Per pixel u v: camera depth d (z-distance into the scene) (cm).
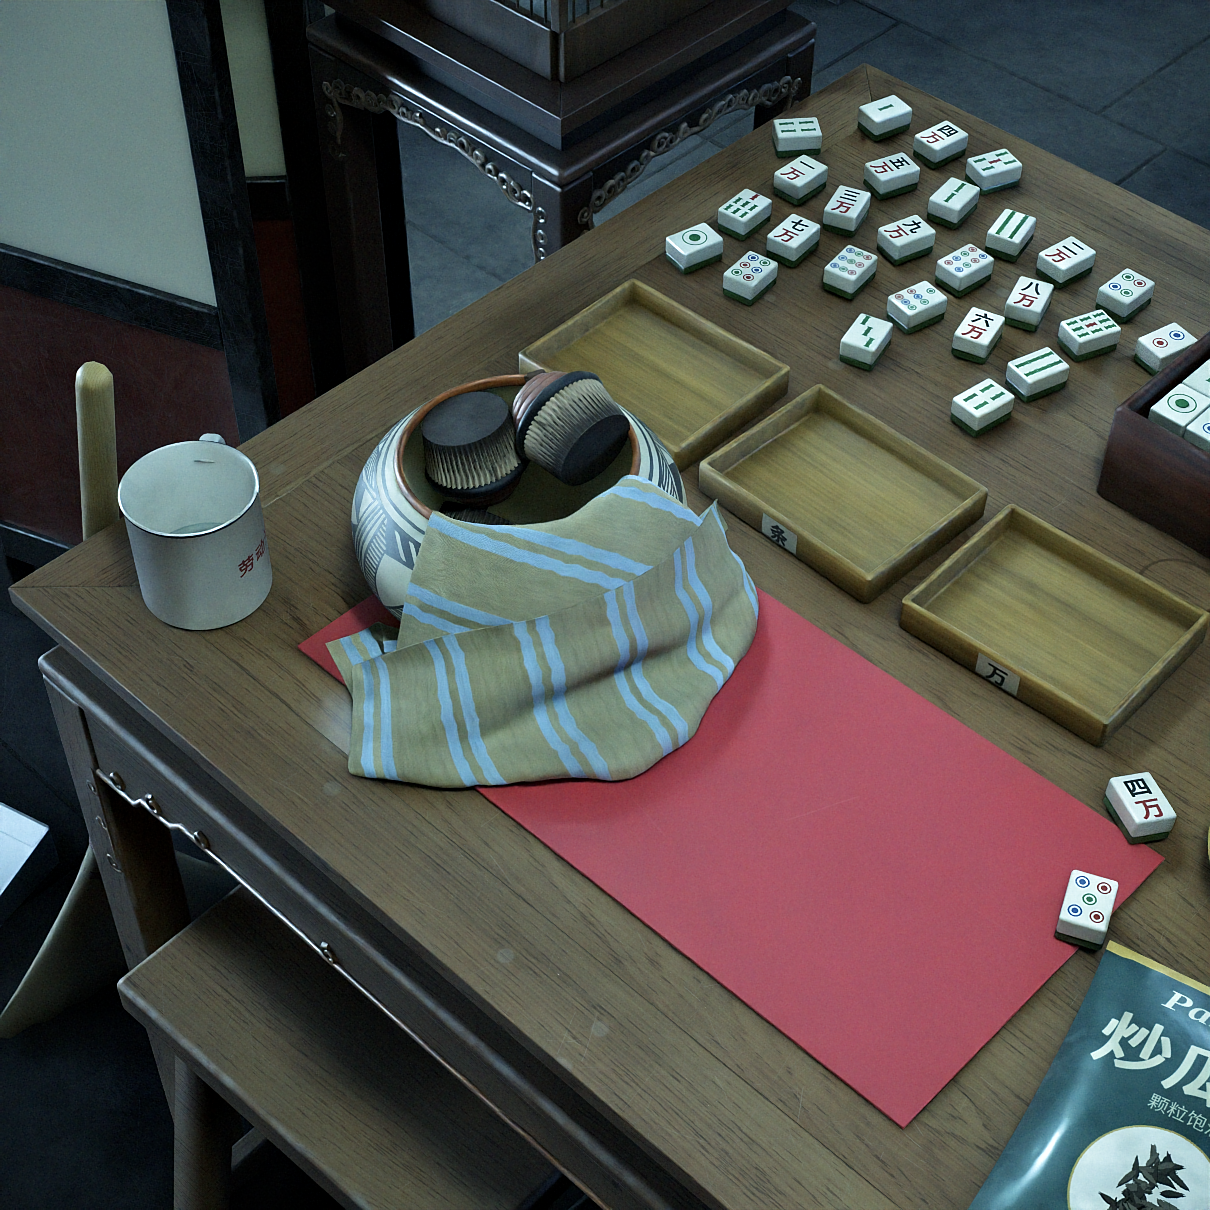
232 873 131.3
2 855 211.2
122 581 132.3
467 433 122.9
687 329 148.6
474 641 118.9
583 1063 108.2
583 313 147.5
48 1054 195.6
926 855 117.1
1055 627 129.1
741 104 171.2
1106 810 119.8
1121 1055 104.1
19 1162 187.8
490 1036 116.9
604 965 112.5
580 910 114.9
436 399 125.7
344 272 189.9
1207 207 289.3
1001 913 114.4
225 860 131.6
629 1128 106.1
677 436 141.3
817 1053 108.3
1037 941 113.1
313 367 216.5
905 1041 108.8
